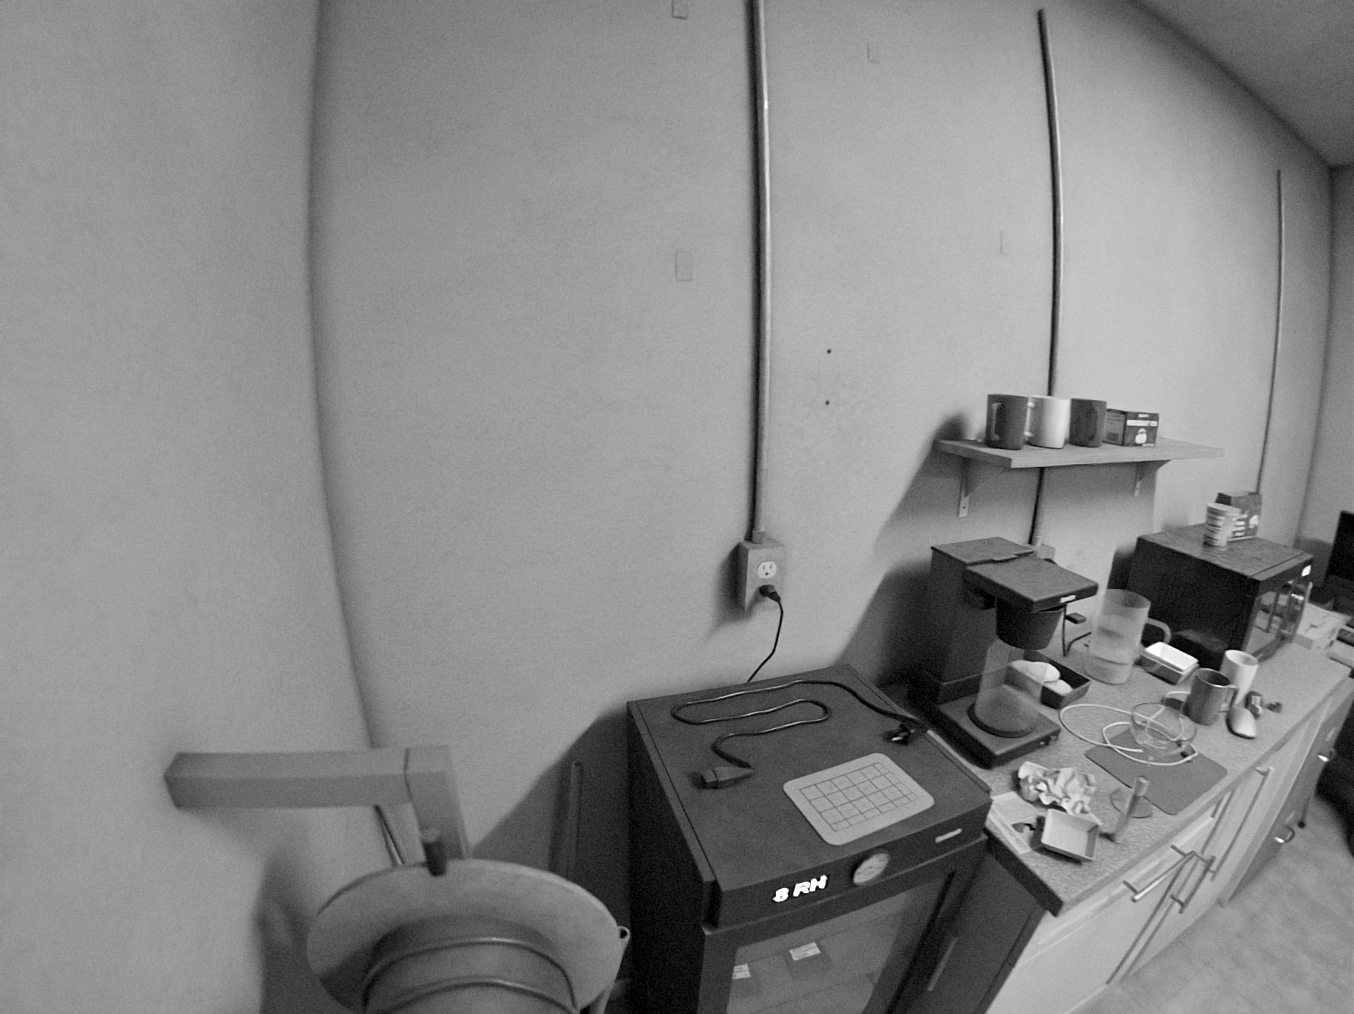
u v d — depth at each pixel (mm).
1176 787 703
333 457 800
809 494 999
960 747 920
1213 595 992
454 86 714
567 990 395
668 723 897
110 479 298
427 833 333
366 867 745
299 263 682
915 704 1052
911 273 950
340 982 343
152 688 323
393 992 289
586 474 898
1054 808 732
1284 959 862
